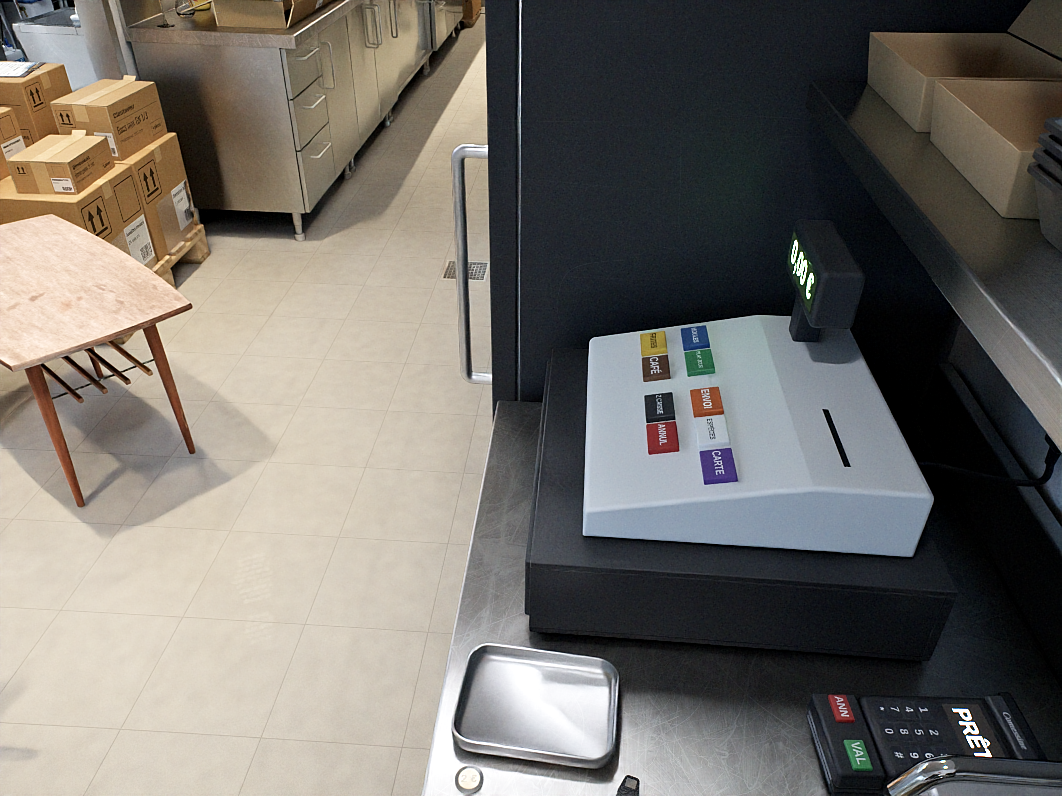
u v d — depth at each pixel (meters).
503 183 1.065
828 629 0.818
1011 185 0.586
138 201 3.162
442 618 2.022
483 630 0.864
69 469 2.274
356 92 4.421
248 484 2.431
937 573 0.796
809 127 0.998
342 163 4.228
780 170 1.029
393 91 5.238
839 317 0.870
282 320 3.249
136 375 2.910
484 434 2.644
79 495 2.325
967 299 0.529
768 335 1.000
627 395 0.952
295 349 3.068
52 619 2.016
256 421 2.691
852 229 1.064
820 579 0.786
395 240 3.902
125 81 3.297
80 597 2.073
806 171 1.027
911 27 0.931
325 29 3.873
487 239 3.925
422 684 1.866
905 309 1.121
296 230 3.856
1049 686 0.820
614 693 0.796
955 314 1.147
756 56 0.958
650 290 1.133
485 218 4.139
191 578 2.125
